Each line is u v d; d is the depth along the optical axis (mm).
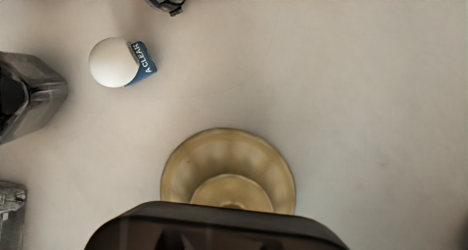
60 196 353
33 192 357
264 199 275
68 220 352
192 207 106
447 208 307
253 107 328
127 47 251
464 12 305
